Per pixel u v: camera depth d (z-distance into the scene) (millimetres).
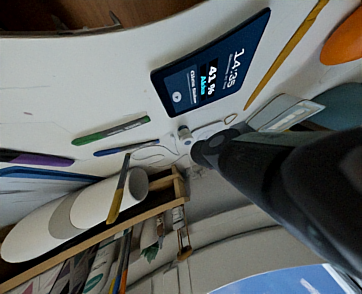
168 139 227
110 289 288
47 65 98
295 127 500
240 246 341
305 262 319
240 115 230
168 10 529
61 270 272
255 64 144
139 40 95
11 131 137
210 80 130
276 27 122
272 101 204
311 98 259
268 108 209
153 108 148
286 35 131
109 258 306
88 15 499
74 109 128
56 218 215
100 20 510
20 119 128
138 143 201
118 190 171
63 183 245
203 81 128
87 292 275
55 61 97
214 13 97
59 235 216
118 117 147
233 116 225
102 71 105
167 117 170
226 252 338
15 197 239
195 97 143
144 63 106
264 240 342
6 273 353
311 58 168
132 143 203
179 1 523
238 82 145
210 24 101
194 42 105
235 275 316
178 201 285
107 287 369
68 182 248
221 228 381
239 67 129
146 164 307
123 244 331
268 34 123
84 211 216
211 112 192
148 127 178
